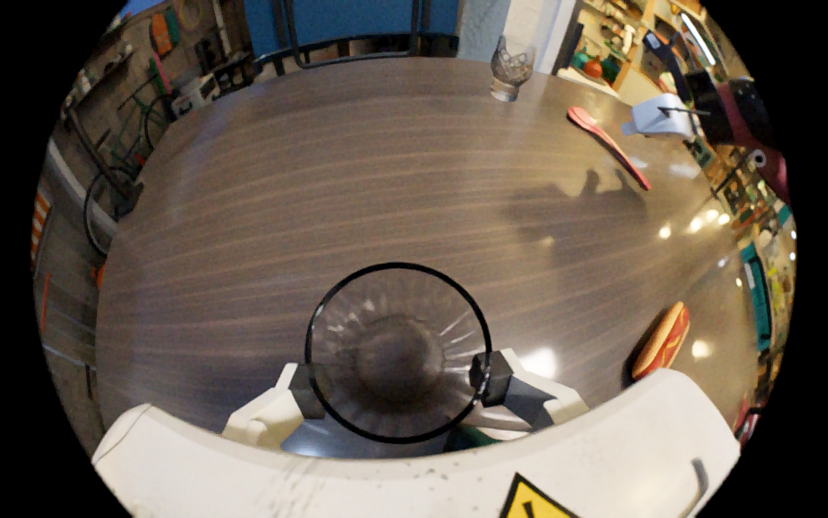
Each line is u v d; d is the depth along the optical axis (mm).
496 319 185
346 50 1288
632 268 214
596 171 283
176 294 171
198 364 147
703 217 301
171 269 182
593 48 2413
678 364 157
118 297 153
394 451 137
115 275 164
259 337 166
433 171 250
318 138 270
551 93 393
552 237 223
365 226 216
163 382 129
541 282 201
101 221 621
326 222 216
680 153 451
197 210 217
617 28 2016
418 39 1178
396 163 252
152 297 165
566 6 319
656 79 1053
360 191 233
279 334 169
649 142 395
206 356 152
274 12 418
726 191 2365
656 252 228
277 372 156
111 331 129
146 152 1149
